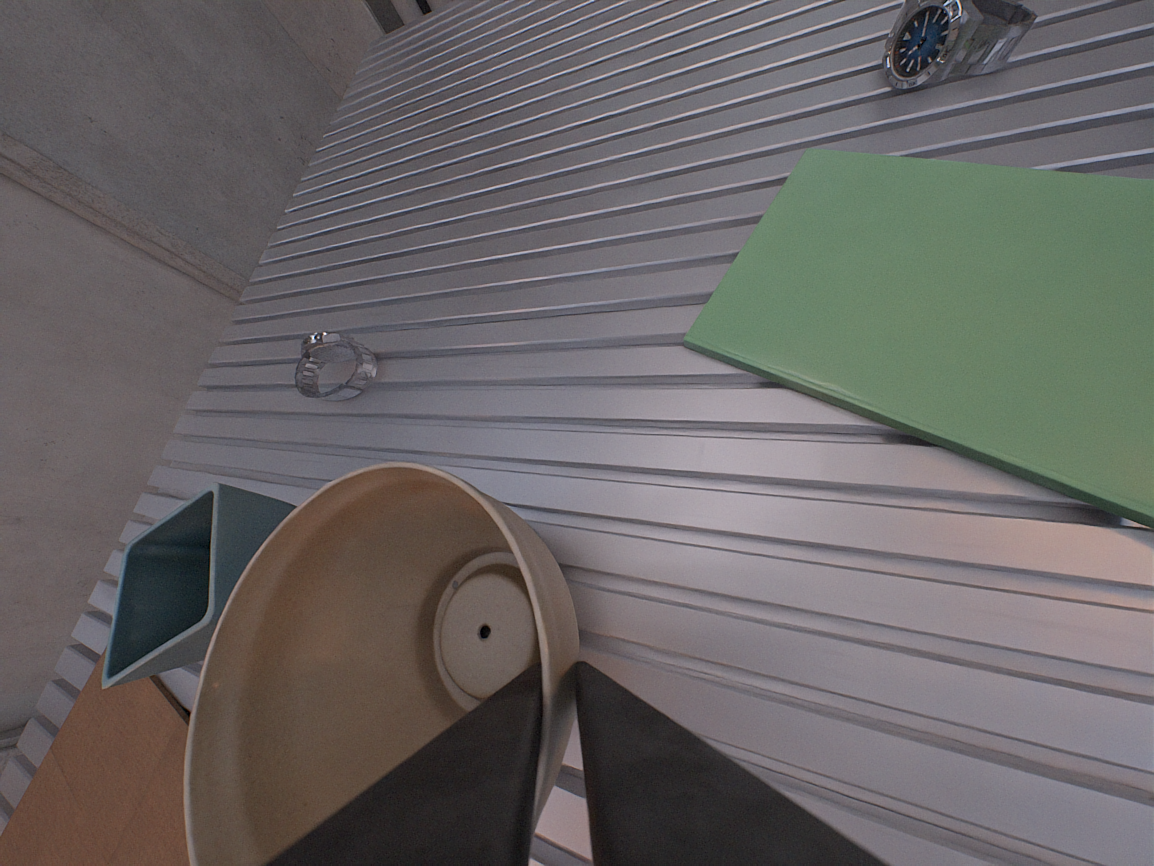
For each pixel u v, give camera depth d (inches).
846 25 11.15
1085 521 6.23
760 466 7.85
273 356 16.14
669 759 2.50
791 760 6.16
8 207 21.86
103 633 13.77
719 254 10.01
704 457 8.32
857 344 7.62
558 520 9.52
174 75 27.58
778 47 11.82
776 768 6.53
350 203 18.49
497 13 20.05
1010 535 6.16
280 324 16.86
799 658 6.57
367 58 24.84
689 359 9.25
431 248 15.03
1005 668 5.91
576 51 16.00
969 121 8.80
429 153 17.62
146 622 8.53
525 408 10.49
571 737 7.38
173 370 28.99
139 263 27.01
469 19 21.16
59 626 24.28
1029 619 5.76
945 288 7.40
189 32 28.23
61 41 22.77
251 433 14.76
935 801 5.47
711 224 10.54
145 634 8.41
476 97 17.66
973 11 8.14
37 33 21.95
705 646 7.12
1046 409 6.23
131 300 26.72
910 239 7.96
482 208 14.45
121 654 7.94
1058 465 5.94
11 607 22.54
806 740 6.18
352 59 35.81
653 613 7.62
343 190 19.26
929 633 6.11
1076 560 5.79
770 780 6.21
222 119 30.37
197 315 30.20
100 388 25.53
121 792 10.69
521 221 13.35
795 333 8.15
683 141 11.96
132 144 25.77
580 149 13.57
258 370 16.19
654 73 13.57
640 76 13.80
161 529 8.95
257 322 17.69
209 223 29.90
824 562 7.29
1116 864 4.75
